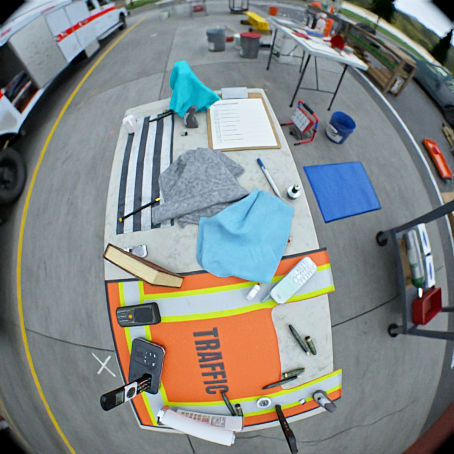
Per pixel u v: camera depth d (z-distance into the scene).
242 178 0.515
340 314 1.072
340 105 1.660
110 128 1.557
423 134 1.692
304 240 0.466
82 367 0.926
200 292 0.431
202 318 0.413
